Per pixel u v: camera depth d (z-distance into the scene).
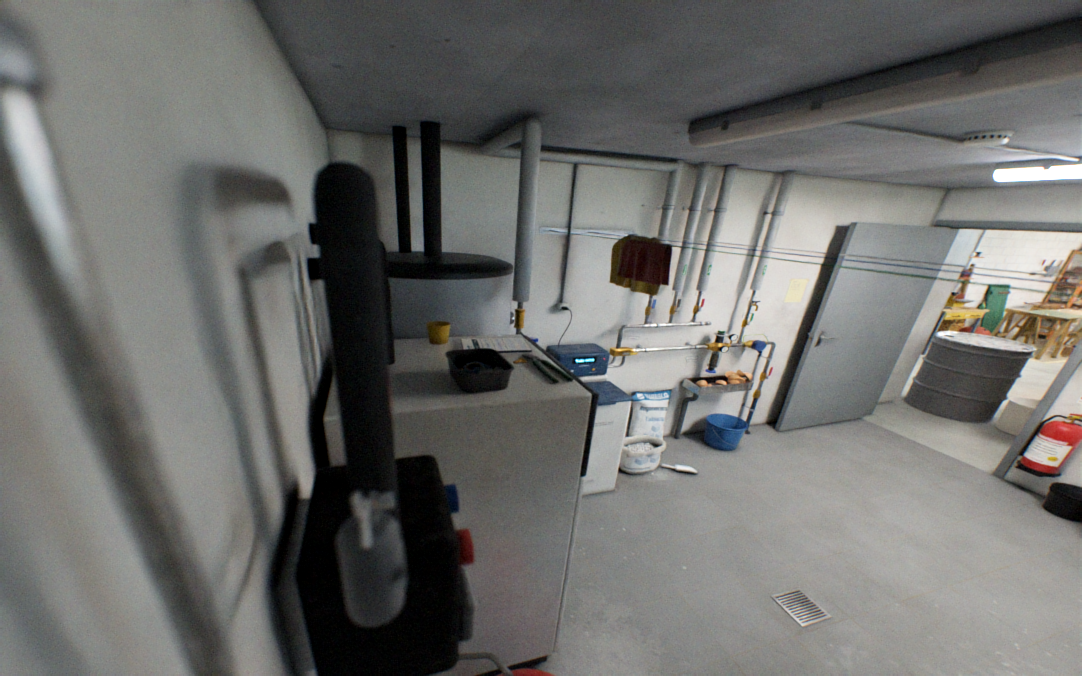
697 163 2.420
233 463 0.466
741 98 1.144
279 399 0.689
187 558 0.216
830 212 2.887
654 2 0.664
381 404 0.524
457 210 2.178
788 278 3.021
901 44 0.772
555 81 1.073
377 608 0.416
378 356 0.498
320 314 1.246
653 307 2.620
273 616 0.568
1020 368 3.621
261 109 0.719
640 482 2.716
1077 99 1.027
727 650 1.669
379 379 0.510
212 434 0.416
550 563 1.332
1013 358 3.546
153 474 0.192
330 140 1.897
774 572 2.056
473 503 1.136
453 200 2.152
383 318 0.495
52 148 0.234
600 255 2.518
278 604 0.595
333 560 0.567
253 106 0.668
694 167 2.461
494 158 2.127
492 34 0.810
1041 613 1.899
